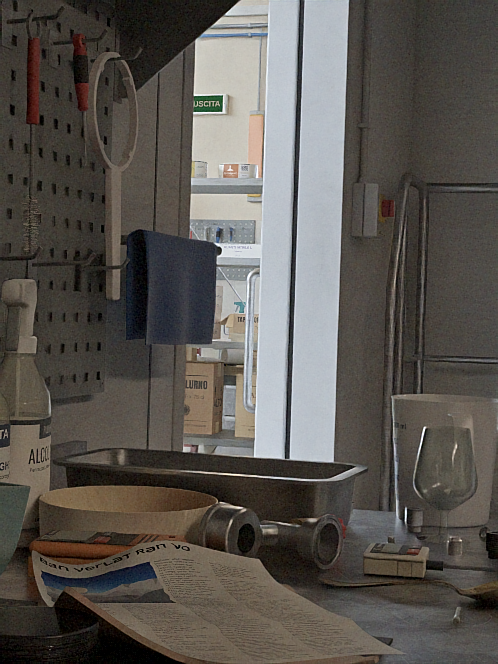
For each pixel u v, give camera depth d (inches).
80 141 65.24
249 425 231.26
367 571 47.66
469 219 158.48
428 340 159.99
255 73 349.82
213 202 353.41
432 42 159.53
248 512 47.98
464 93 158.51
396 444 60.05
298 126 126.60
